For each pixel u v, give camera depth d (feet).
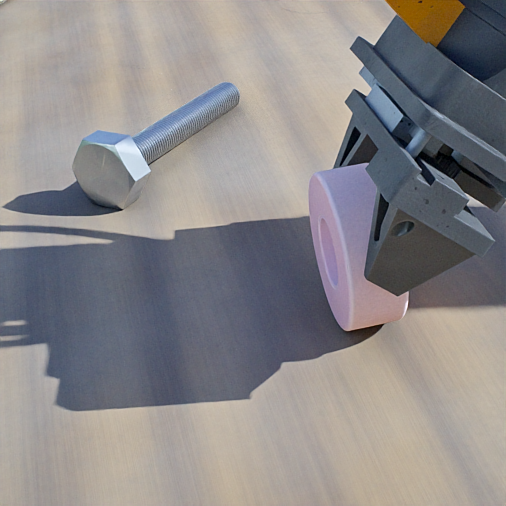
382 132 1.259
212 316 1.530
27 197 1.893
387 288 1.325
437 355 1.403
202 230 1.733
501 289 1.511
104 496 1.243
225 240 1.700
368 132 1.294
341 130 1.985
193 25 2.544
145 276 1.636
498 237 1.626
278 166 1.890
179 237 1.722
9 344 1.521
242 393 1.380
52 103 2.238
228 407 1.359
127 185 1.775
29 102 2.258
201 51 2.393
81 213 1.823
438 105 1.220
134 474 1.271
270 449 1.285
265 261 1.637
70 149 2.039
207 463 1.275
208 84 2.230
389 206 1.223
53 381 1.439
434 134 1.194
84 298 1.602
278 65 2.277
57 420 1.369
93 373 1.446
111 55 2.436
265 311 1.528
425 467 1.230
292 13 2.544
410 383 1.361
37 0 2.863
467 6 1.278
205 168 1.912
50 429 1.355
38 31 2.641
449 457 1.239
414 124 1.255
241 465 1.267
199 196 1.829
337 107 2.071
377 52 1.420
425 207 1.178
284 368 1.415
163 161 1.953
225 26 2.514
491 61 1.260
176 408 1.368
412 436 1.277
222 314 1.532
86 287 1.627
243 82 2.219
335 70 2.225
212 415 1.349
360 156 1.516
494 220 1.668
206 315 1.534
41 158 2.020
